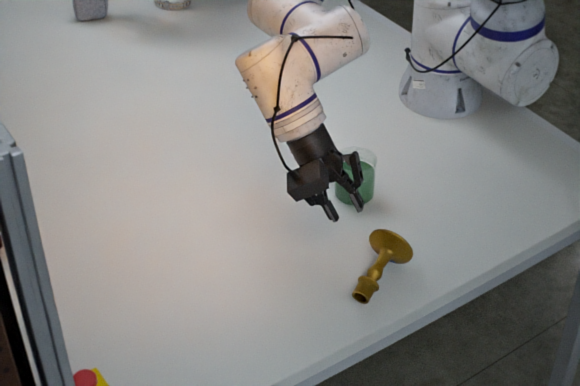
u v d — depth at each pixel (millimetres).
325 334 1706
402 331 1787
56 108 2270
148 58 2446
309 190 1645
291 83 1662
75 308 1753
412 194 2014
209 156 2118
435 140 2165
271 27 1784
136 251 1876
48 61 2442
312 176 1634
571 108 3908
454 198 2003
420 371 2816
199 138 2171
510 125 2213
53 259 1856
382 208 1978
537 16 1924
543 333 2928
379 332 1723
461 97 2225
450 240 1901
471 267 1840
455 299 1839
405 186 2035
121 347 1679
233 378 1626
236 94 2312
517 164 2096
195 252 1874
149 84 2349
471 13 1973
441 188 2030
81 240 1900
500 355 2861
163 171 2076
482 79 2045
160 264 1847
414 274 1825
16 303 1761
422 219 1951
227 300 1772
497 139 2169
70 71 2401
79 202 1994
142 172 2073
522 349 2878
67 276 1819
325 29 1691
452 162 2101
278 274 1826
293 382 1649
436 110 2220
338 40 1692
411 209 1976
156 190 2025
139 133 2187
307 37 1672
